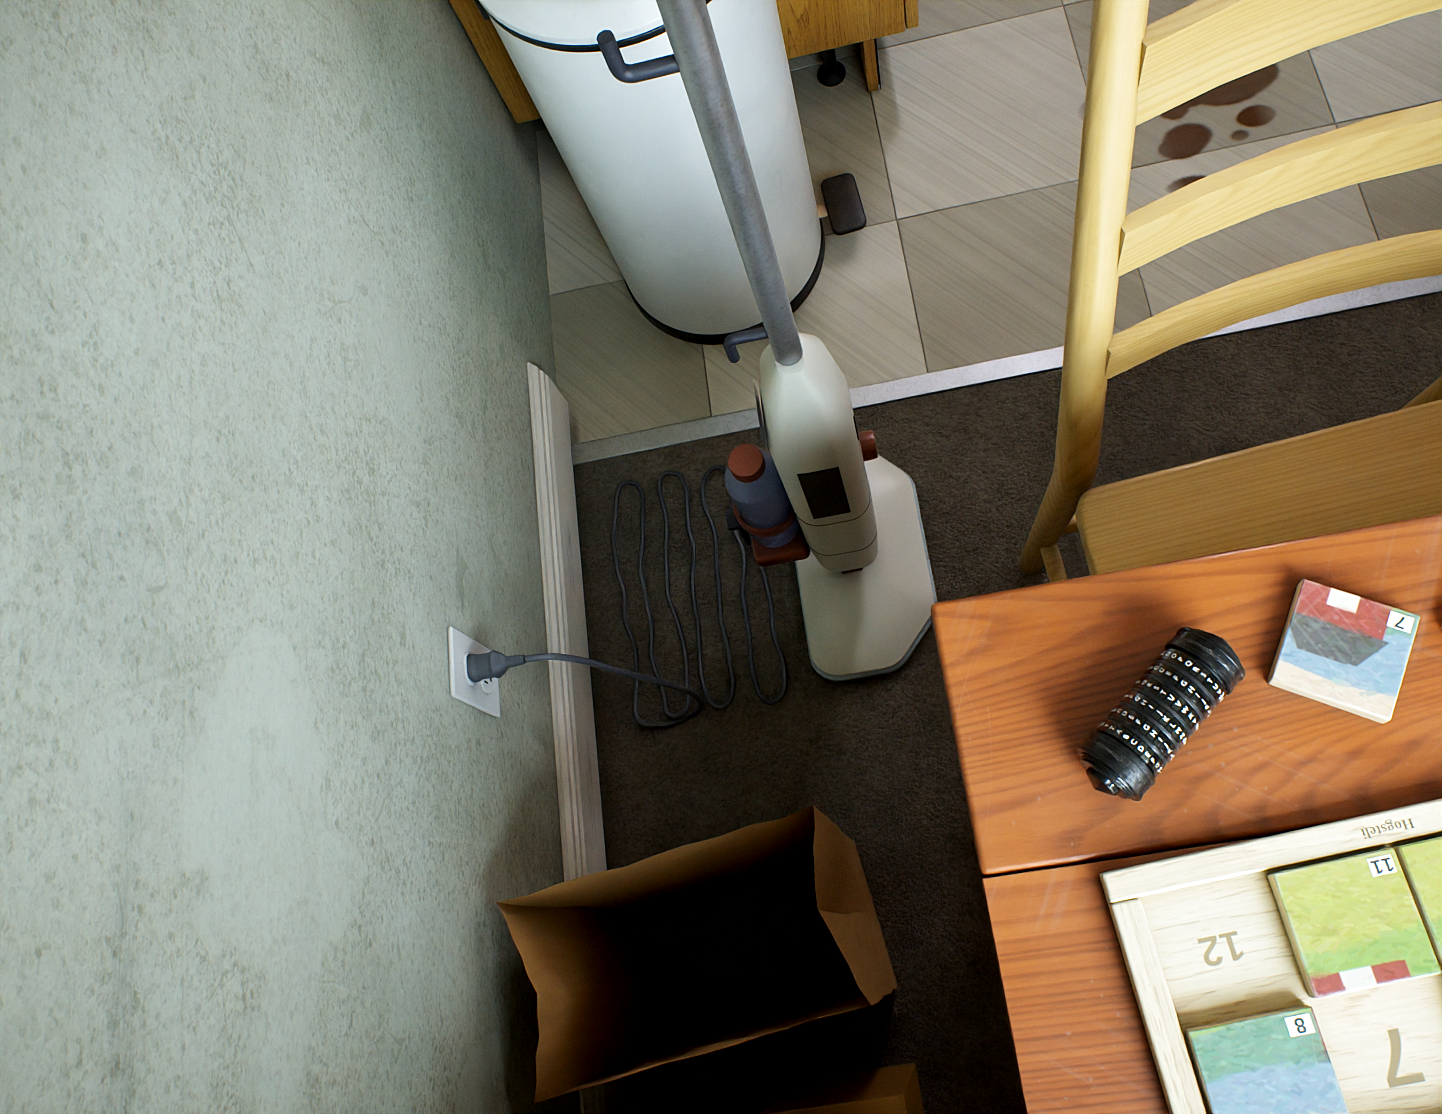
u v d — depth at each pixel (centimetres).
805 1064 129.1
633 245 140.4
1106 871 60.4
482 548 121.4
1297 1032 55.1
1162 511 96.5
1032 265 155.6
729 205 73.7
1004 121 163.5
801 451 102.2
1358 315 145.1
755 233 76.6
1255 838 59.7
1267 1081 54.7
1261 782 60.5
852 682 141.9
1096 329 80.2
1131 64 60.8
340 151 103.8
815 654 140.9
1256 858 58.2
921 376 152.9
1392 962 55.4
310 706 81.4
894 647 139.0
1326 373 143.5
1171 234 74.5
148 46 76.3
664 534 152.0
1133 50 60.0
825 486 109.5
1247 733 61.4
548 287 168.2
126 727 62.3
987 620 65.8
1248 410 143.8
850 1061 128.3
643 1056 128.0
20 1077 51.3
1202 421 144.4
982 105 165.0
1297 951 56.4
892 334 156.0
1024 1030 58.7
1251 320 147.2
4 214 60.2
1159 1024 56.6
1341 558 63.4
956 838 133.9
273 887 73.0
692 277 144.2
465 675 108.7
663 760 143.0
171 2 80.1
